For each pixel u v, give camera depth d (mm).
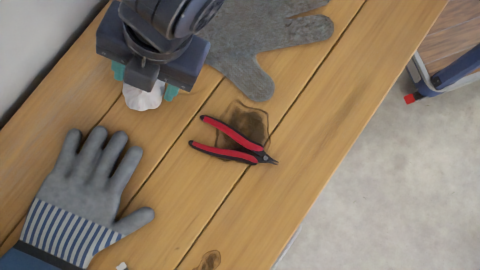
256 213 562
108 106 583
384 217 1458
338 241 1440
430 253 1440
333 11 616
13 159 567
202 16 346
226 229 558
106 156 547
